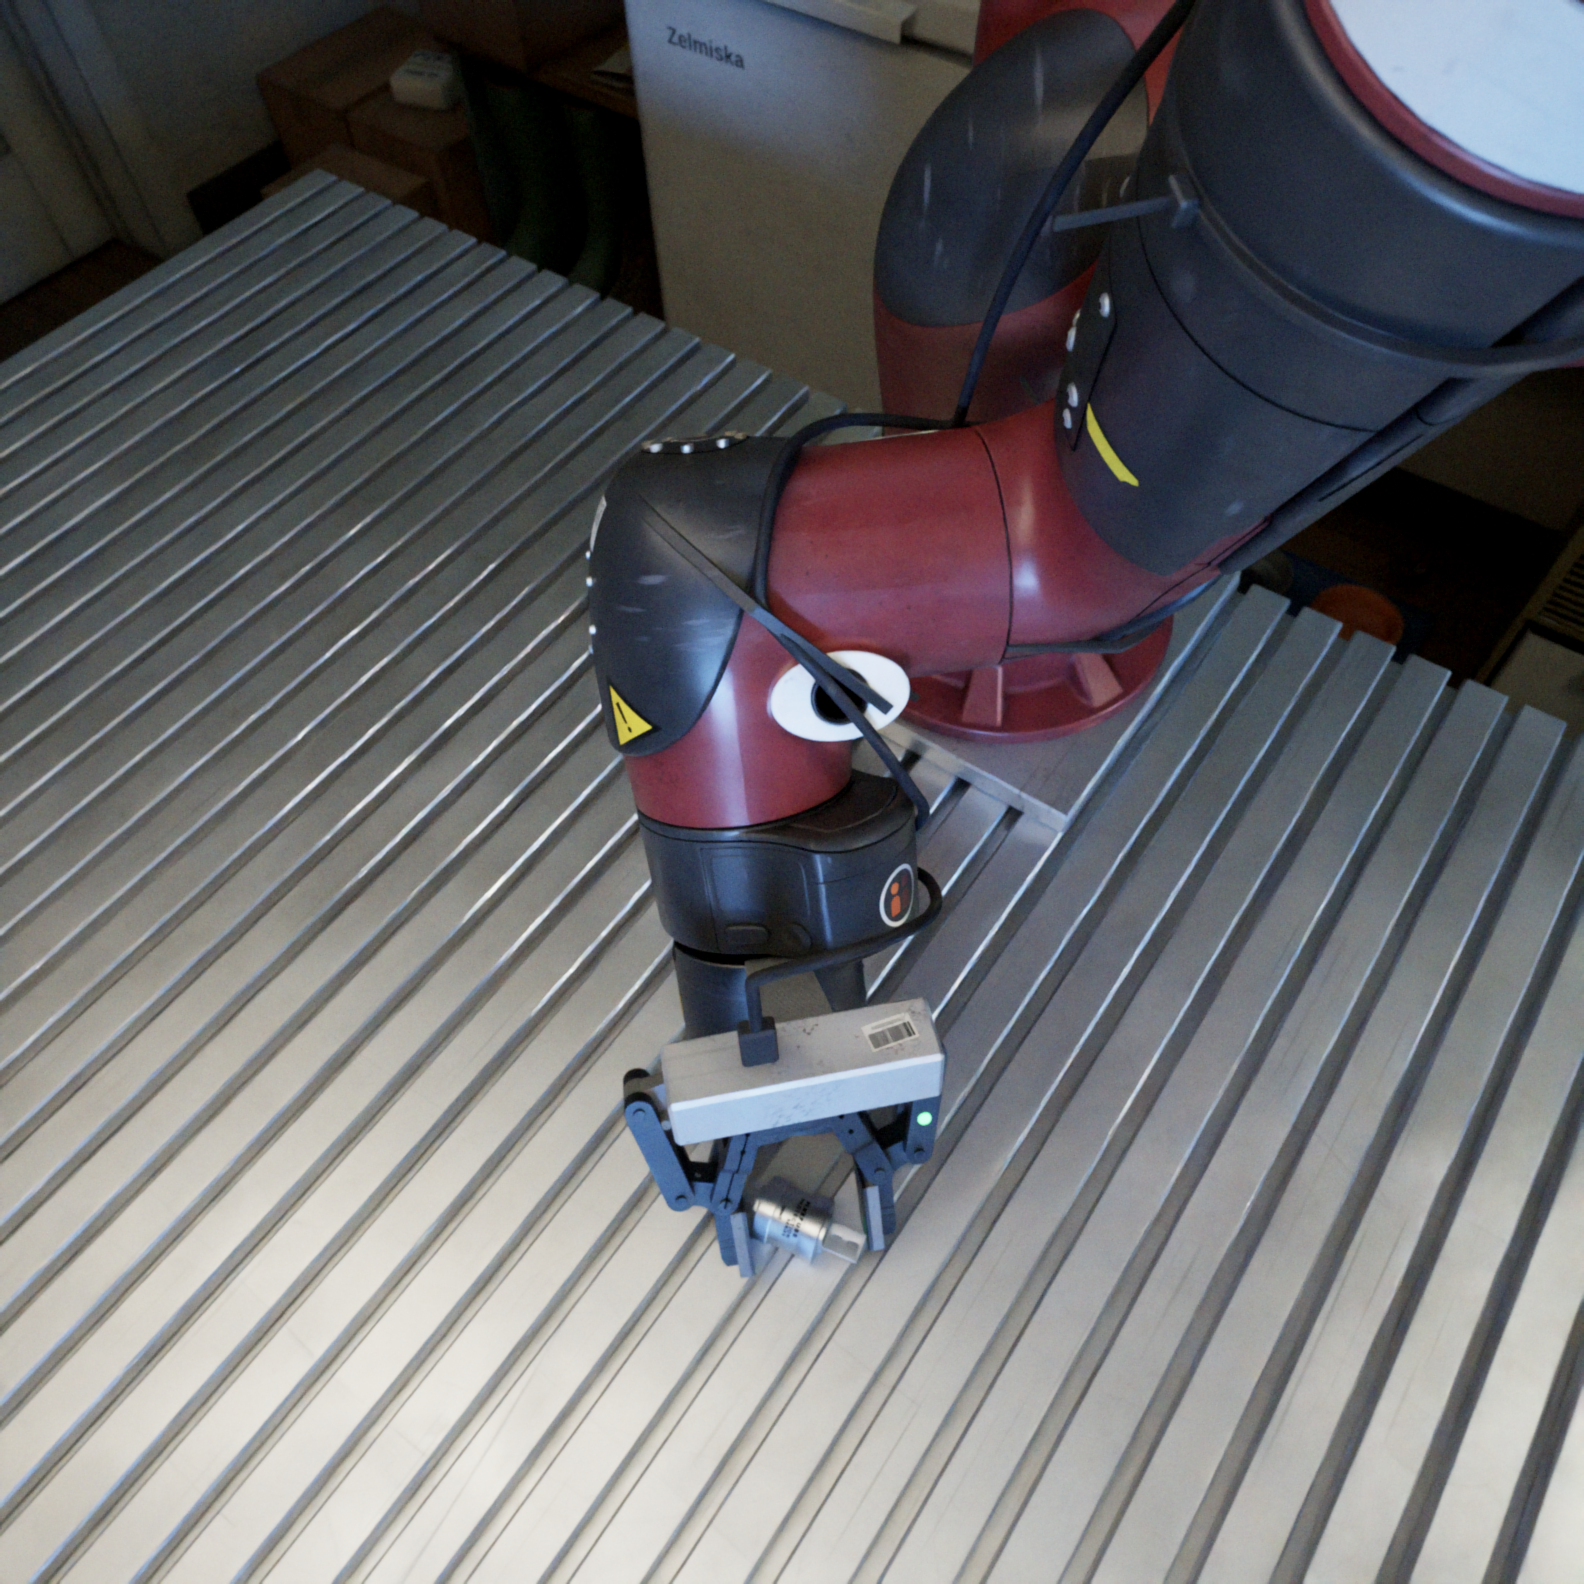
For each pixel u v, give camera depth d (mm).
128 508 842
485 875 672
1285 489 273
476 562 804
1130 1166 575
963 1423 528
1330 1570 485
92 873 680
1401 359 204
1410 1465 504
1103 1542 499
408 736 727
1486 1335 541
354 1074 611
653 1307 558
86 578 806
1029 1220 562
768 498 386
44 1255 566
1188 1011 629
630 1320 545
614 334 933
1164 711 735
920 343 501
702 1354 540
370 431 882
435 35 2046
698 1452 514
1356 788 687
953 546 399
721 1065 394
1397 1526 493
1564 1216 557
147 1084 613
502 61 1952
